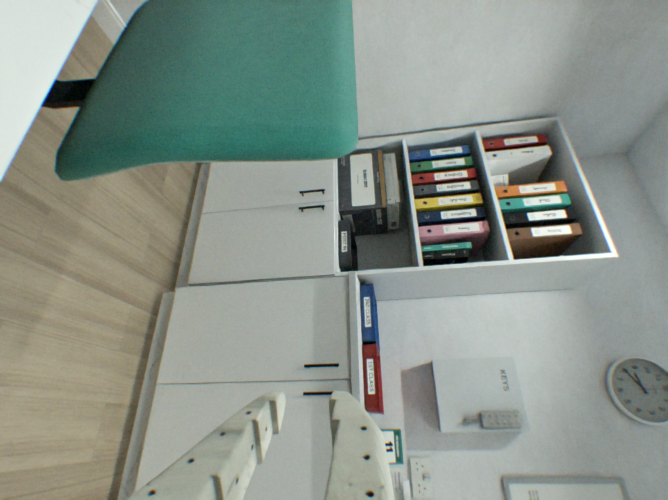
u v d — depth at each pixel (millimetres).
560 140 1735
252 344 1373
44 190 1078
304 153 443
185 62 501
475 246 1720
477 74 1580
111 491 1230
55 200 1112
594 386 1546
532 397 1566
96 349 1221
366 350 1417
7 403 923
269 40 524
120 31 1373
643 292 1690
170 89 473
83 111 502
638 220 1855
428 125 1851
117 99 490
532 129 1817
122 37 602
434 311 1809
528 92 1668
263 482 1153
